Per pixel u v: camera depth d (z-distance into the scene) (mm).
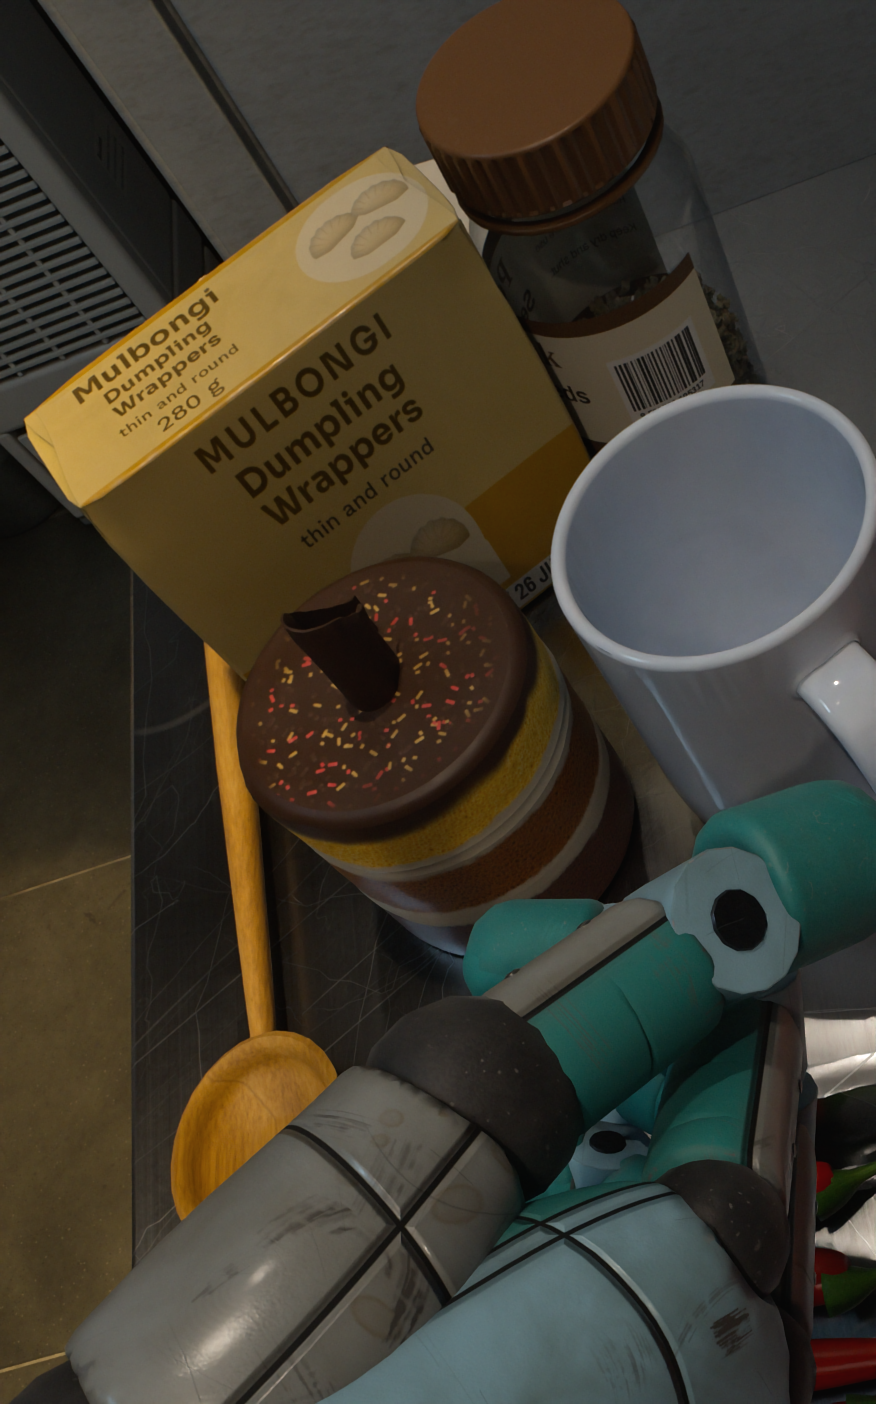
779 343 462
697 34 818
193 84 788
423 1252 141
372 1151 144
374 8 772
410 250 348
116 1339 132
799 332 461
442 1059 153
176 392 350
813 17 822
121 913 1598
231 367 349
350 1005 412
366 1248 138
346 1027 409
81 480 347
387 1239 139
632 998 167
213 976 427
